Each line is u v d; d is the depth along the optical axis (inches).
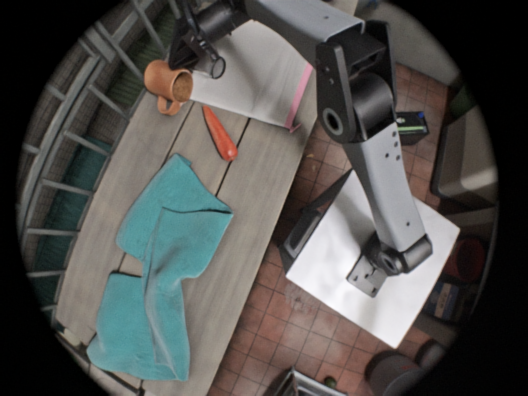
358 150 10.39
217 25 13.78
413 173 54.92
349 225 18.64
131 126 20.64
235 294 17.27
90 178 93.54
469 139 41.70
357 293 17.67
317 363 49.43
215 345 16.72
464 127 44.48
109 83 96.16
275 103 19.21
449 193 47.65
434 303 45.83
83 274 18.61
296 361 50.01
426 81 58.90
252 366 50.58
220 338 16.79
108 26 79.55
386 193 11.33
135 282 17.68
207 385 16.20
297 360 50.04
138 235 17.90
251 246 17.78
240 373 50.48
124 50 95.34
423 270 17.43
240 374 50.44
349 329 50.17
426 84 58.74
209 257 17.09
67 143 87.29
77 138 16.83
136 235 17.82
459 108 51.74
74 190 18.37
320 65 8.26
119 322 16.41
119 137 22.00
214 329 16.94
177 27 13.86
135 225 17.69
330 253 18.40
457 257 49.84
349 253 18.26
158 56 102.00
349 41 8.07
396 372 38.30
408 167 55.29
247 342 51.68
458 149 45.42
